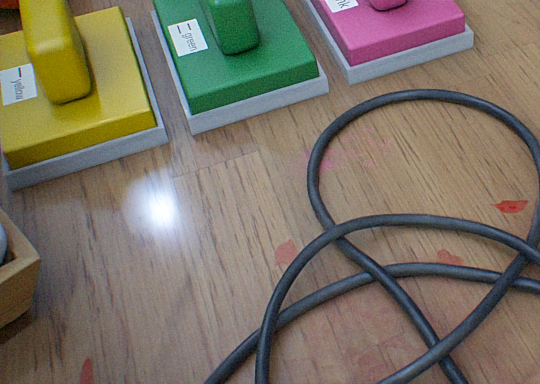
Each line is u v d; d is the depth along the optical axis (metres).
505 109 0.445
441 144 0.429
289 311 0.353
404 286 0.366
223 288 0.371
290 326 0.355
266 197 0.409
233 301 0.366
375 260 0.377
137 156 0.437
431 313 0.355
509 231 0.384
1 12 0.542
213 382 0.332
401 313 0.356
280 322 0.351
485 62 0.475
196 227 0.398
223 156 0.432
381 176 0.415
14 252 0.347
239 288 0.371
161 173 0.426
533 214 0.391
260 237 0.391
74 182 0.426
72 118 0.427
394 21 0.471
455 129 0.436
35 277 0.352
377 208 0.399
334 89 0.466
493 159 0.418
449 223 0.382
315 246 0.370
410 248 0.381
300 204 0.405
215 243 0.390
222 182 0.419
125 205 0.412
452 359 0.333
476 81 0.463
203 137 0.444
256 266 0.379
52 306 0.371
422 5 0.480
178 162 0.431
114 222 0.404
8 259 0.349
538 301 0.356
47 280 0.382
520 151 0.421
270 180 0.418
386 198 0.404
